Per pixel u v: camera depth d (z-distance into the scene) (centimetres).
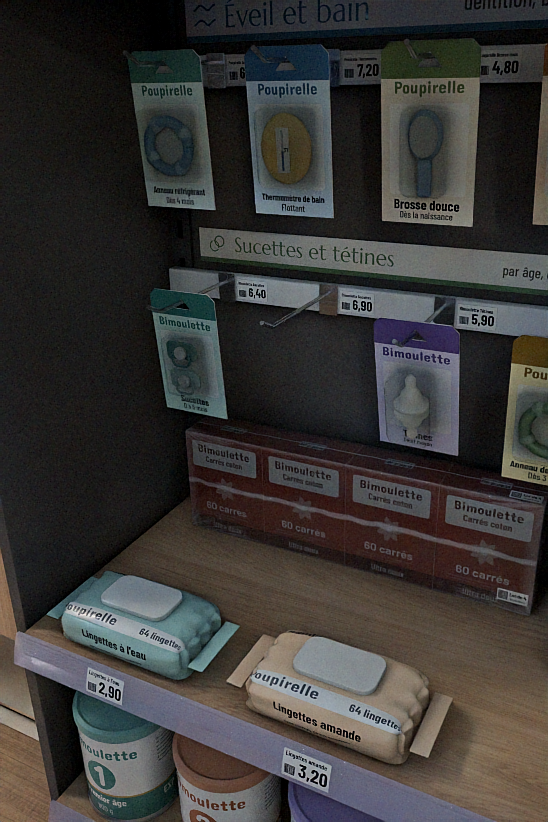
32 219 82.1
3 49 75.1
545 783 70.9
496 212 84.1
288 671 77.5
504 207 83.5
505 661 85.3
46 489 91.3
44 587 94.0
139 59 83.0
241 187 97.5
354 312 94.1
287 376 105.0
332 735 73.8
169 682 83.7
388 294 91.2
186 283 104.4
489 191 83.6
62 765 103.4
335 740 74.2
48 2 79.0
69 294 89.1
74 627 87.1
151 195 90.4
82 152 87.0
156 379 107.3
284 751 75.2
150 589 89.2
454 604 94.4
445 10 78.8
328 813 82.7
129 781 96.4
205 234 102.4
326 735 74.2
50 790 104.4
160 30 94.0
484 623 91.1
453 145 72.0
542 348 74.3
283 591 97.6
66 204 86.2
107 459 100.7
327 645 79.9
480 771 72.2
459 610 93.4
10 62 76.1
